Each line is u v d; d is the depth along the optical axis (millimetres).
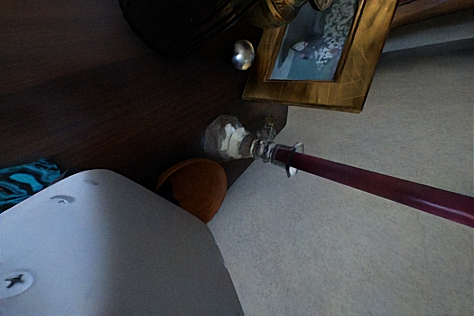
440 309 144
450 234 184
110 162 143
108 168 143
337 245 208
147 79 148
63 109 112
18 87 95
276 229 250
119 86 133
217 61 206
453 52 630
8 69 91
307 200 276
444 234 185
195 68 184
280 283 193
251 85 251
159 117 167
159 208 74
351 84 179
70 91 112
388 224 210
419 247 182
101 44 118
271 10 138
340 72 189
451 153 269
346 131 408
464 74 467
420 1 477
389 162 291
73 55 109
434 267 166
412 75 567
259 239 245
